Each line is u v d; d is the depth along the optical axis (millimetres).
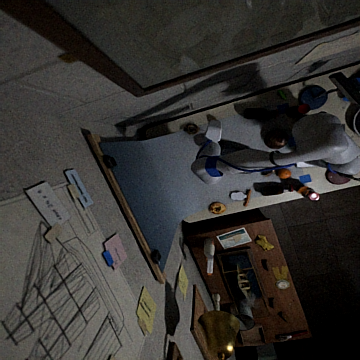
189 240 1229
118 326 458
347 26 415
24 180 372
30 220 353
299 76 957
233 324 658
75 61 288
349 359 2267
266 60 554
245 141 1117
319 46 554
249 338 1350
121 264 554
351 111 1039
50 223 385
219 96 892
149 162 1028
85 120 648
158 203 933
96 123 720
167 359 596
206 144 803
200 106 1019
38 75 303
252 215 1288
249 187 1173
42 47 244
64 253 394
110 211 599
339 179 1103
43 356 295
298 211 1940
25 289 305
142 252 690
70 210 449
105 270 484
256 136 1106
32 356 283
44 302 324
